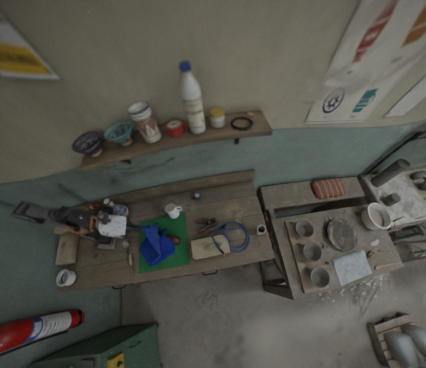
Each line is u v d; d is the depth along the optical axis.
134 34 0.307
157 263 0.807
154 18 0.294
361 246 0.899
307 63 0.402
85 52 0.320
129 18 0.291
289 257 0.894
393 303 1.418
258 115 0.533
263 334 1.402
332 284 0.829
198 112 0.423
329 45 0.373
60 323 0.765
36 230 0.823
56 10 0.284
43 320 0.695
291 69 0.413
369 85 0.479
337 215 0.981
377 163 0.939
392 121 0.644
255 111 0.544
